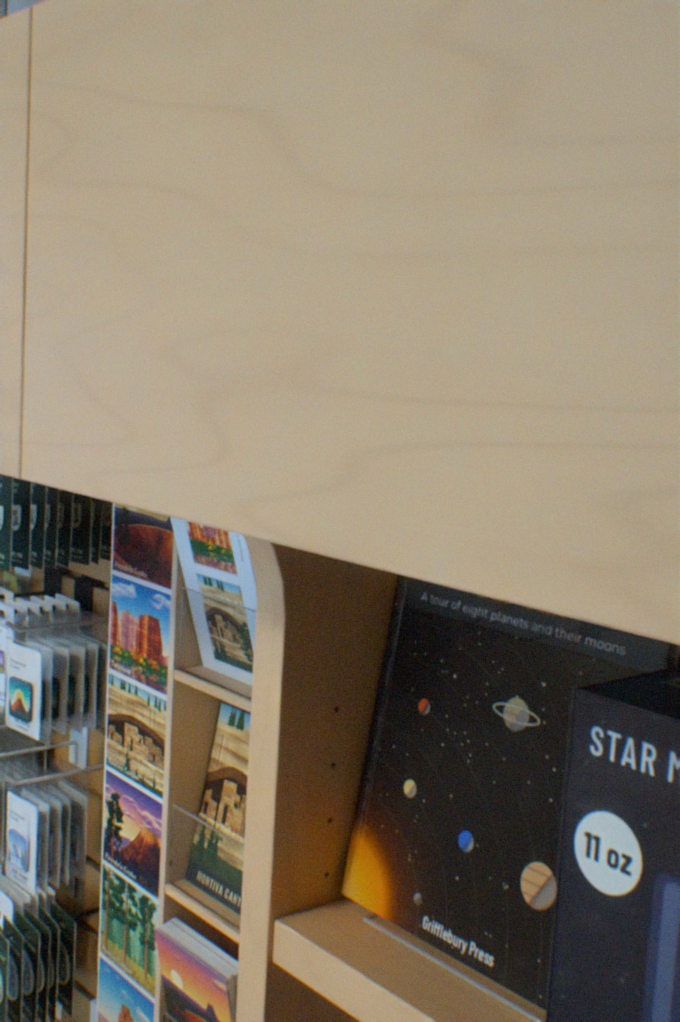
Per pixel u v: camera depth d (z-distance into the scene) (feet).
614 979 1.577
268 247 1.270
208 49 1.340
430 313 1.091
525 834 1.909
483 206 1.037
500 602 2.004
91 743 4.185
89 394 1.574
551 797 1.880
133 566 3.567
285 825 2.116
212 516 1.369
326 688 2.137
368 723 2.218
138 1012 3.642
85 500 3.813
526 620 1.959
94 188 1.544
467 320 1.056
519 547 1.021
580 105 0.955
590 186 0.950
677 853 1.496
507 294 1.020
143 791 3.569
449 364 1.075
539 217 0.991
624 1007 1.566
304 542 1.243
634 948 1.551
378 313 1.144
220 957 3.082
